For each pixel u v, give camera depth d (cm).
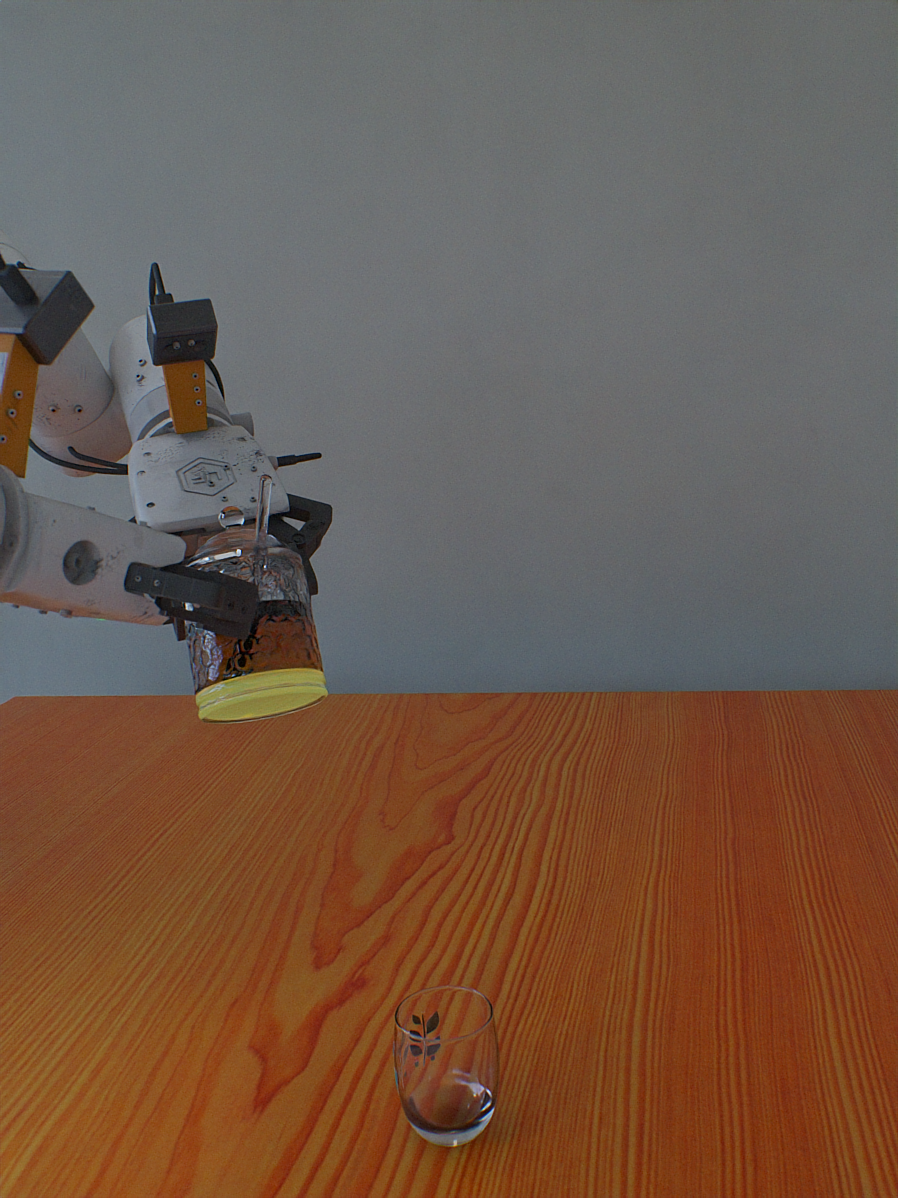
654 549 176.3
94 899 107.4
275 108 172.6
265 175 175.0
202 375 81.4
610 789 126.1
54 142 179.9
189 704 164.9
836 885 102.1
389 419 179.6
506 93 166.2
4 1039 86.1
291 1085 78.8
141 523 58.8
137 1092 79.0
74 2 174.7
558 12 162.6
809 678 176.2
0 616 199.7
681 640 178.6
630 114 163.7
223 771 138.1
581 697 158.0
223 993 90.6
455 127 168.5
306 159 173.4
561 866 108.7
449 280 173.3
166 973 93.9
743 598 175.4
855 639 173.7
